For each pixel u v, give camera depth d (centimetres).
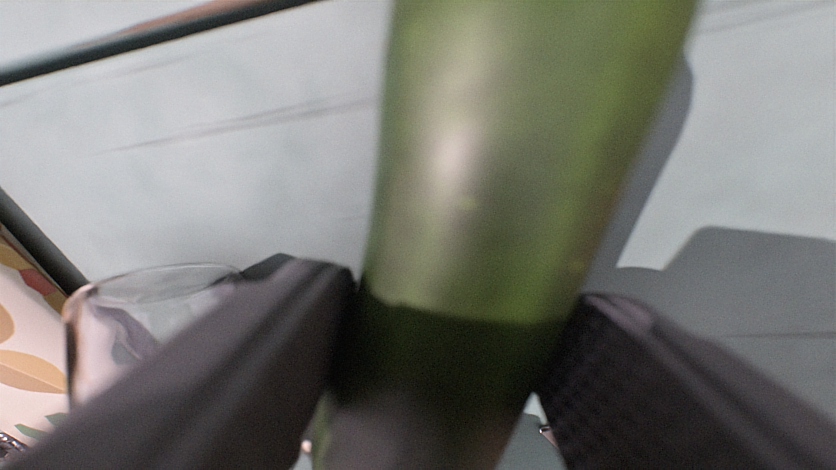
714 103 5.9
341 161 7.4
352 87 6.5
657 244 7.4
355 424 5.1
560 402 5.5
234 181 8.1
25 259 9.8
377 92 6.5
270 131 7.3
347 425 5.2
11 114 7.9
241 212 8.5
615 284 8.2
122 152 8.0
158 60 6.8
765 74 5.6
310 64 6.4
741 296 7.9
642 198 6.9
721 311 8.2
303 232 8.6
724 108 5.9
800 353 8.5
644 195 6.9
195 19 6.4
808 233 6.9
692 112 6.0
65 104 7.6
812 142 6.0
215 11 6.3
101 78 7.1
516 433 12.2
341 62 6.3
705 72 5.6
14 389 10.9
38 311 10.0
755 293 7.8
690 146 6.3
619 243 7.6
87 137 8.0
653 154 6.5
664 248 7.5
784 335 8.3
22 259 9.7
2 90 7.6
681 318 8.4
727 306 8.1
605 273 8.0
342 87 6.6
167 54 6.7
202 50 6.6
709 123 6.0
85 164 8.4
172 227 9.1
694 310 8.2
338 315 5.6
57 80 7.3
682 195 6.8
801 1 5.0
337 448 5.3
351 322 5.5
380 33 6.0
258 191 8.1
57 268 10.7
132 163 8.2
